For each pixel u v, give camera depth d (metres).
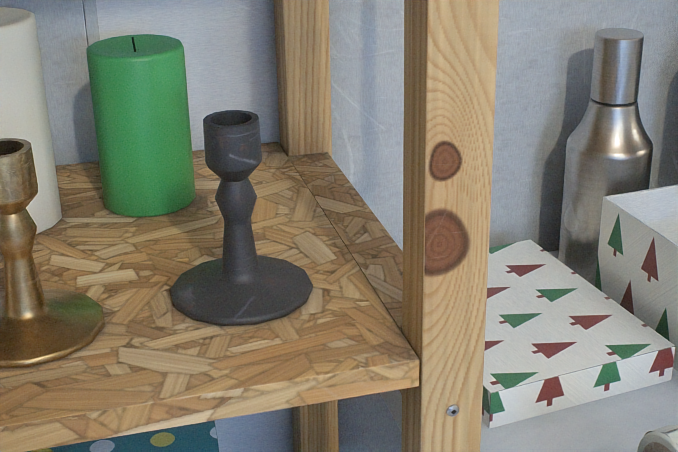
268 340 0.622
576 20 0.968
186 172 0.794
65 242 0.750
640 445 0.662
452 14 0.523
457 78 0.537
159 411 0.569
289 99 0.880
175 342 0.622
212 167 0.630
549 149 1.014
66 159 0.894
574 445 0.755
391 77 0.942
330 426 1.021
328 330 0.632
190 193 0.805
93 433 0.564
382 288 0.679
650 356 0.811
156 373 0.592
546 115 0.998
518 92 0.981
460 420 0.624
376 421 1.086
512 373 0.786
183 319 0.647
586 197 0.942
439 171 0.555
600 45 0.905
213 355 0.608
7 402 0.568
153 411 0.568
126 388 0.579
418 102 0.550
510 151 1.003
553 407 0.792
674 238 0.946
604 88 0.915
